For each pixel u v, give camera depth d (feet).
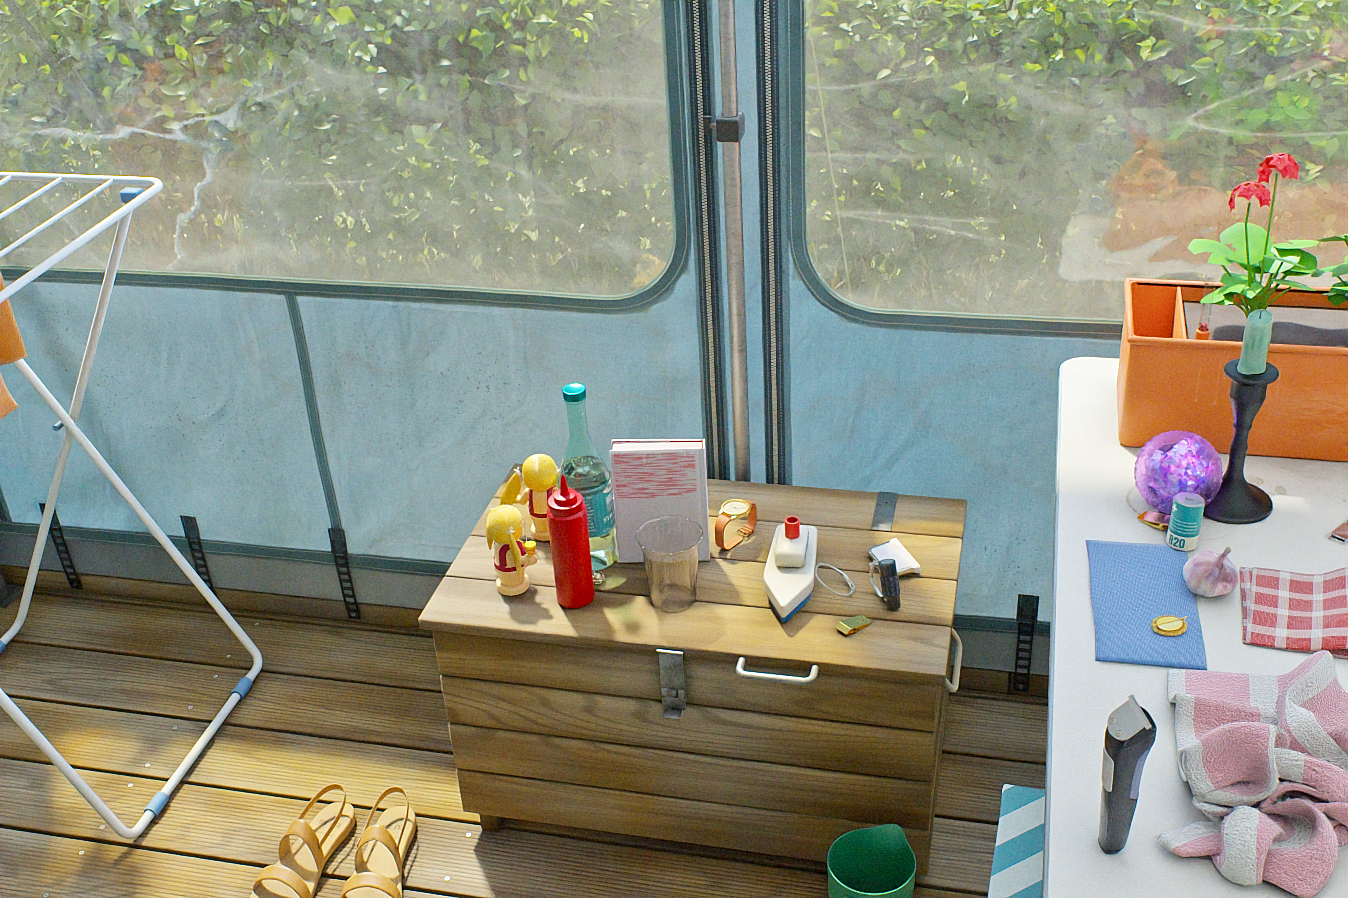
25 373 8.232
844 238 14.975
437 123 14.749
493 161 14.917
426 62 15.424
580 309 7.788
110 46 16.125
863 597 6.886
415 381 8.274
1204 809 4.259
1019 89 13.706
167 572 9.483
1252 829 4.100
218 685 8.879
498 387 8.163
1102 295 14.735
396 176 16.644
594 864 7.484
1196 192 13.504
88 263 17.902
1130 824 4.192
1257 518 5.629
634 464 6.925
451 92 15.655
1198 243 6.058
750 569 7.127
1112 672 4.936
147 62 15.816
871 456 7.827
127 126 15.329
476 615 6.931
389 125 16.016
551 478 7.268
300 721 8.555
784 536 6.958
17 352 7.699
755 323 7.559
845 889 6.486
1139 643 5.039
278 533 9.093
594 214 15.378
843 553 7.198
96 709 8.750
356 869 7.468
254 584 9.370
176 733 8.526
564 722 7.114
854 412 7.717
